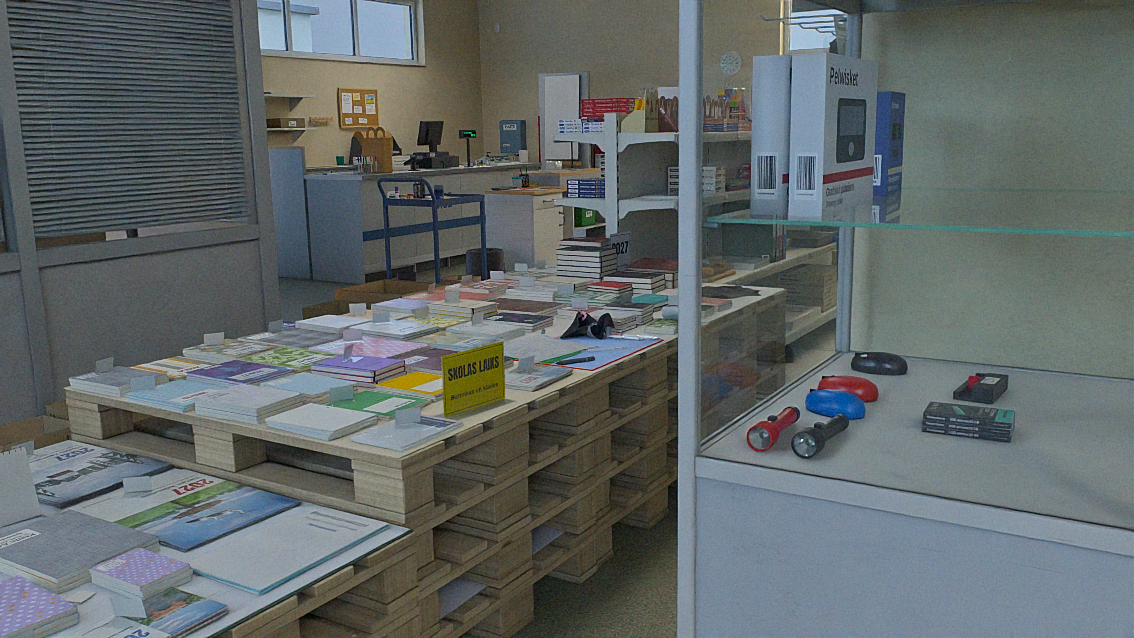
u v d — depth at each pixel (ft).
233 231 13.713
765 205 4.386
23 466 6.884
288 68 32.582
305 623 6.436
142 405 8.168
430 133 30.280
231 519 6.860
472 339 10.080
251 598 5.738
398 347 9.671
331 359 8.981
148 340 12.754
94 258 11.983
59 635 5.354
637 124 14.282
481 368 7.842
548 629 8.183
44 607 5.467
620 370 9.383
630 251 15.065
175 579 5.895
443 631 7.267
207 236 13.352
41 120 11.446
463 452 7.812
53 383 11.710
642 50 37.327
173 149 12.997
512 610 8.037
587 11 38.265
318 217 27.318
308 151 33.638
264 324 14.369
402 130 37.577
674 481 11.334
